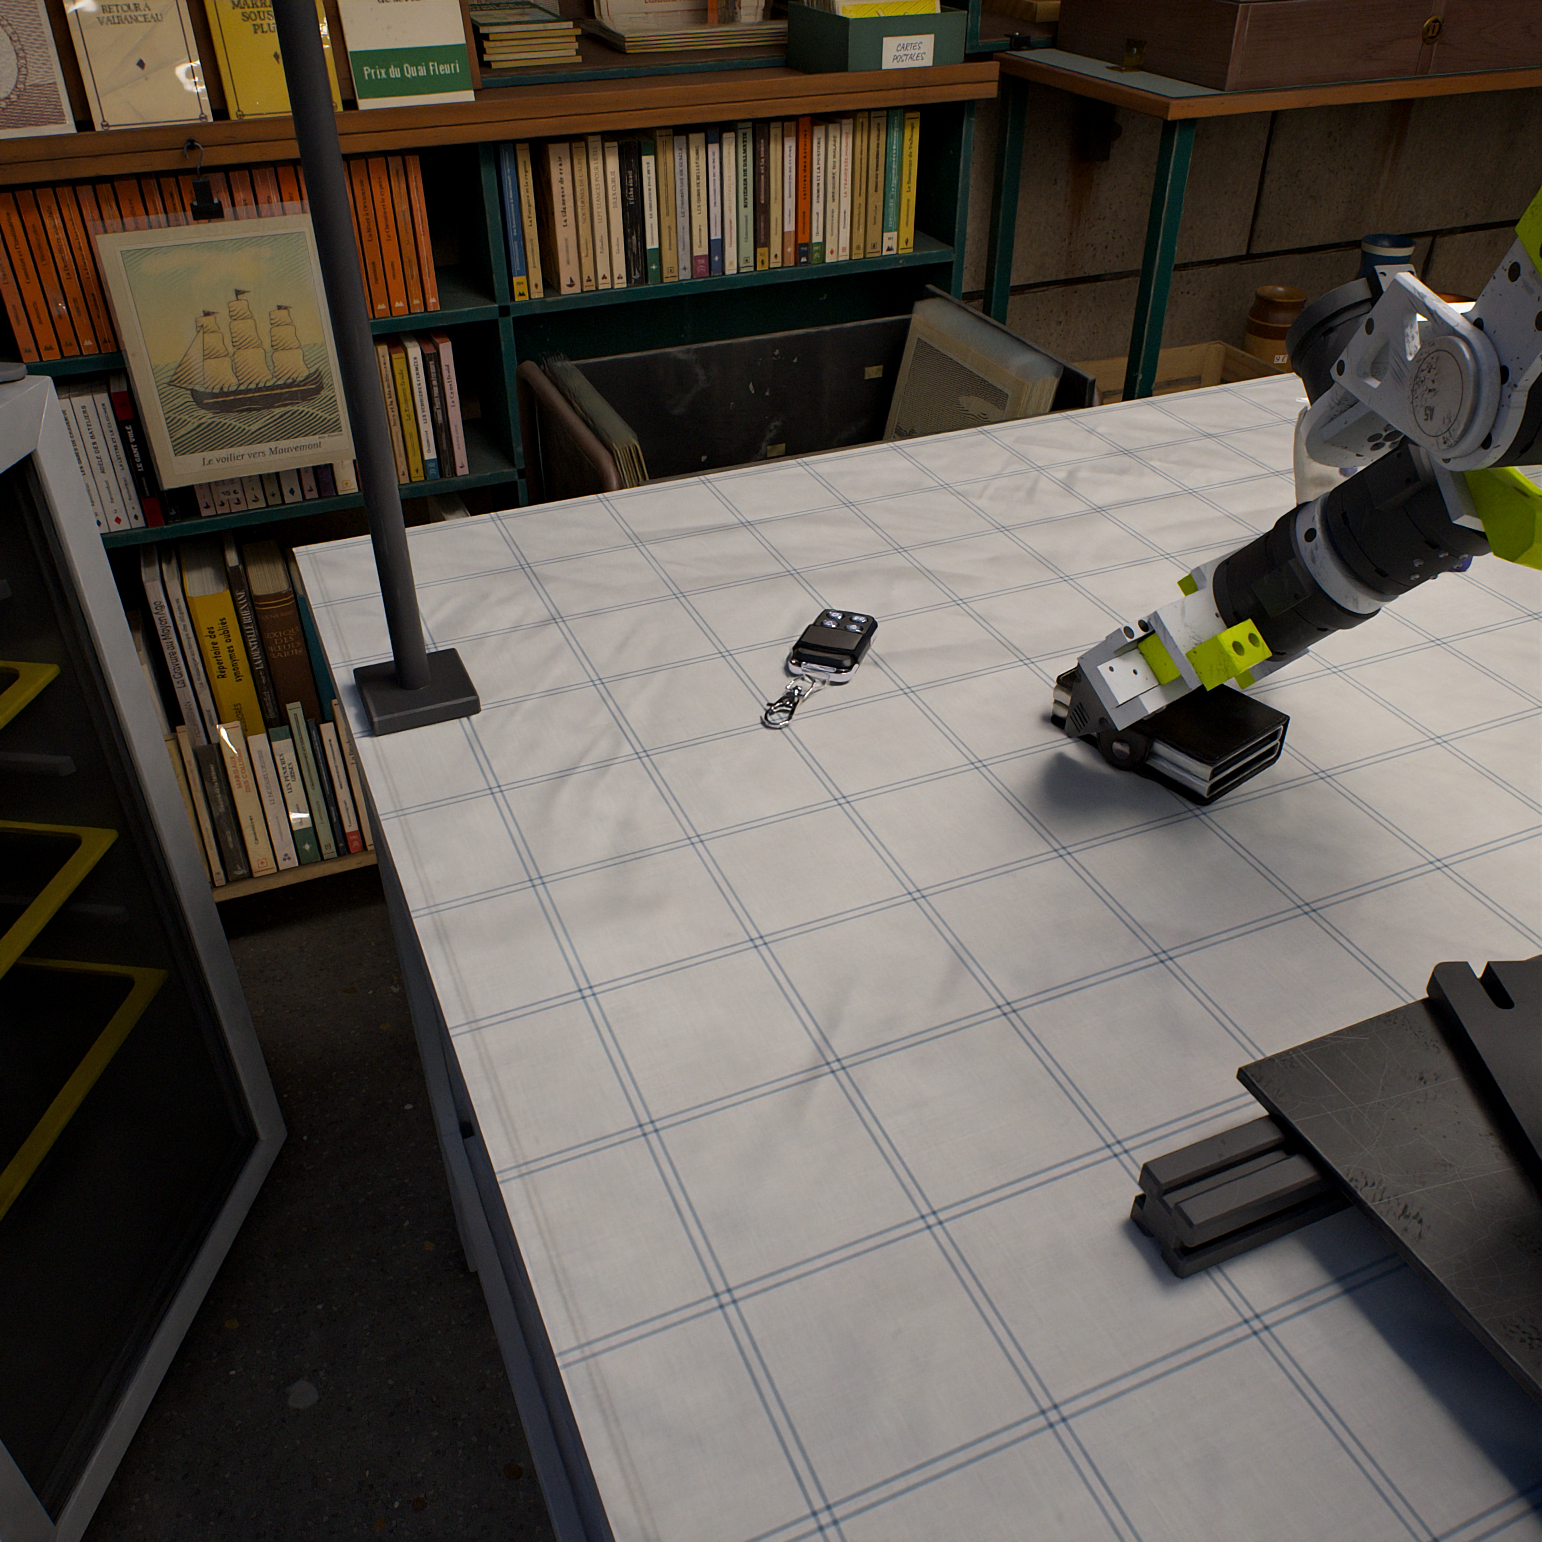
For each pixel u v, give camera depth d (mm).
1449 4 1710
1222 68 1650
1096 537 941
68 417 1573
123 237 1432
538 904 633
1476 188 2546
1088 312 2363
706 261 1764
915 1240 484
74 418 1576
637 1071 550
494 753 733
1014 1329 456
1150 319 1799
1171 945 608
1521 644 820
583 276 1714
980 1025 569
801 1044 561
